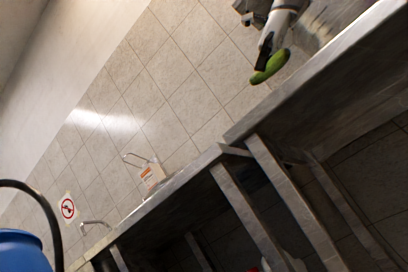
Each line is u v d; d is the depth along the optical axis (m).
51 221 0.619
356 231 1.132
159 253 1.830
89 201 2.240
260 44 0.945
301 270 1.015
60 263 0.594
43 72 2.445
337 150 1.154
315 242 0.775
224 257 1.595
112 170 2.056
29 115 2.636
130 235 1.259
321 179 1.196
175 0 1.611
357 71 0.780
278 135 0.948
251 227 0.894
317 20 0.835
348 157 1.186
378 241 1.116
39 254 0.981
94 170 2.171
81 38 2.122
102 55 2.010
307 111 0.873
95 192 2.187
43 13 2.370
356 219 1.128
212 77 1.533
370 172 1.146
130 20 1.827
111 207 2.096
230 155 0.937
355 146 1.167
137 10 1.784
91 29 2.049
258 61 0.960
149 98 1.802
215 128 1.555
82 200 2.290
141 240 1.400
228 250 1.577
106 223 1.998
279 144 0.981
